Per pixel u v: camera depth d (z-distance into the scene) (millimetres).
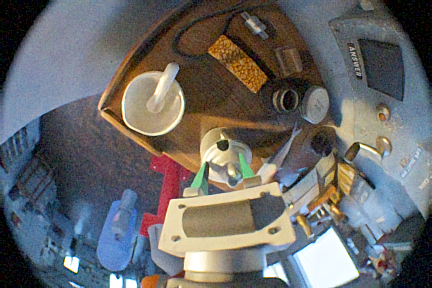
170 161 1181
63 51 57
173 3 204
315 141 320
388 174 130
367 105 81
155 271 3355
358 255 420
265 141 305
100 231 2015
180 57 185
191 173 1455
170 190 868
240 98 242
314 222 907
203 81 215
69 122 813
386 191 145
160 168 1334
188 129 257
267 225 81
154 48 165
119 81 174
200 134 267
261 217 88
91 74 186
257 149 313
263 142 305
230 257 61
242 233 80
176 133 256
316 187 491
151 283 301
